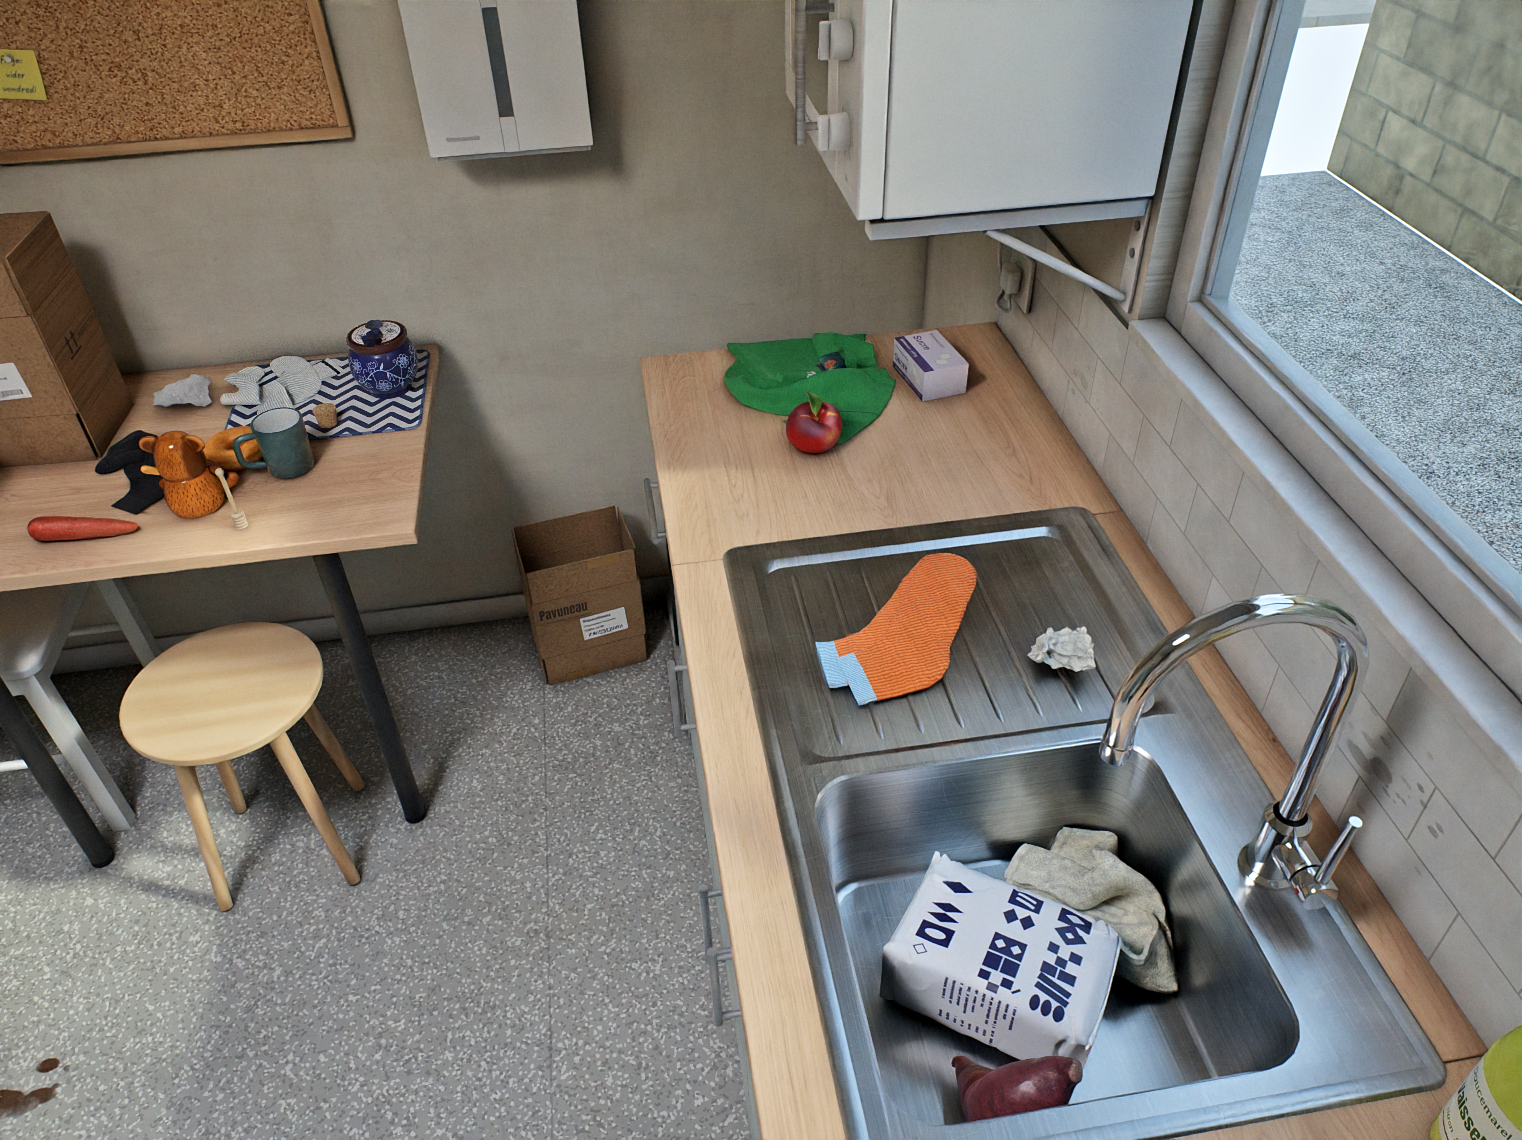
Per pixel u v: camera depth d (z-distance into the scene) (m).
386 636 2.700
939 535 1.487
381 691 2.053
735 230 2.221
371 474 1.917
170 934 2.093
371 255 2.136
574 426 2.441
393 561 2.588
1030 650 1.328
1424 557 1.013
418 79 1.841
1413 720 0.988
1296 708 1.167
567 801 2.309
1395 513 1.046
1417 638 0.979
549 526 2.502
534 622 2.439
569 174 2.101
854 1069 0.943
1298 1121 0.905
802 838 1.123
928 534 1.489
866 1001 1.173
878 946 1.221
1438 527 1.013
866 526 1.509
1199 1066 1.113
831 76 1.322
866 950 1.218
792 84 1.571
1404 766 1.008
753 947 1.035
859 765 1.193
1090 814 1.278
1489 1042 0.942
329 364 2.187
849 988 0.999
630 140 2.080
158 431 2.036
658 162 2.113
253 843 2.246
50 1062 1.909
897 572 1.441
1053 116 1.243
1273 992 1.001
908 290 2.364
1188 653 0.852
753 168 2.149
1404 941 1.024
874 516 1.526
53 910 2.138
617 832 2.247
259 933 2.090
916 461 1.623
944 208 1.290
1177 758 1.190
